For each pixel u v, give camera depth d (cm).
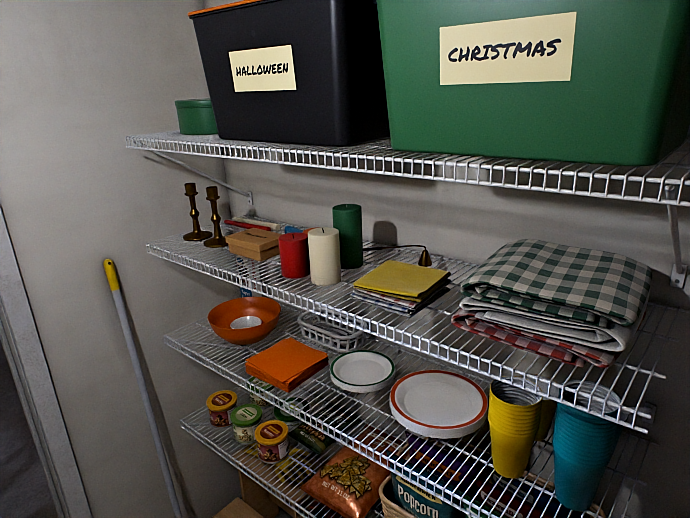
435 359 138.4
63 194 137.0
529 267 87.5
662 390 100.9
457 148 77.1
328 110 91.5
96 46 136.1
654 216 92.7
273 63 96.2
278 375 127.8
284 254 114.2
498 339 84.4
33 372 138.7
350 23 84.9
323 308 158.7
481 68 70.0
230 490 211.6
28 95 125.9
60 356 145.0
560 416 84.3
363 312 151.9
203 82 163.6
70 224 139.9
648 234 94.2
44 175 132.4
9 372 342.1
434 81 75.6
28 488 240.5
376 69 93.7
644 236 94.8
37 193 131.9
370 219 138.9
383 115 99.2
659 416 102.9
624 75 59.2
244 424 154.1
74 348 147.7
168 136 130.1
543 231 107.4
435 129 78.4
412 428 107.6
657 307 97.0
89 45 134.7
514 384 77.4
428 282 99.6
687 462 101.9
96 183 143.3
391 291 95.6
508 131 70.9
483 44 68.7
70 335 146.0
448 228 123.0
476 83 71.3
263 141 106.9
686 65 59.4
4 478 247.5
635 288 80.7
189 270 173.8
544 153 68.7
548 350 79.0
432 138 79.3
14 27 120.9
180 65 156.2
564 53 62.5
